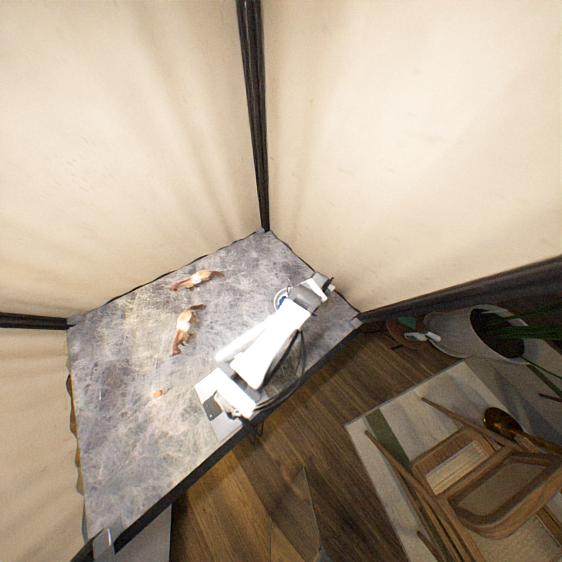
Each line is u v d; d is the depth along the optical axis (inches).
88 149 15.03
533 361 37.76
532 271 8.94
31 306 23.33
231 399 10.01
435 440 41.47
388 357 51.57
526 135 7.78
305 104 15.51
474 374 49.11
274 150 22.49
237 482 37.70
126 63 12.69
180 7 12.10
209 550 32.93
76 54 11.23
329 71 12.26
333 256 25.79
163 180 20.13
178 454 20.16
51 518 16.01
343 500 36.41
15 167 13.48
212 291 31.88
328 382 47.98
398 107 10.57
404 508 35.75
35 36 10.19
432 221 12.83
